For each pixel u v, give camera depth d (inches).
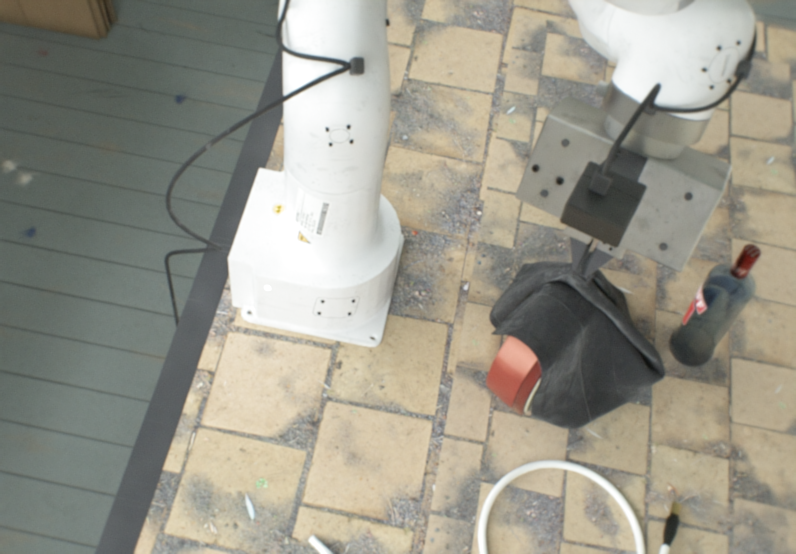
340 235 32.29
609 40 28.85
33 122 76.89
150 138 76.82
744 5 26.88
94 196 73.40
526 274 37.04
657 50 27.15
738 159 41.65
